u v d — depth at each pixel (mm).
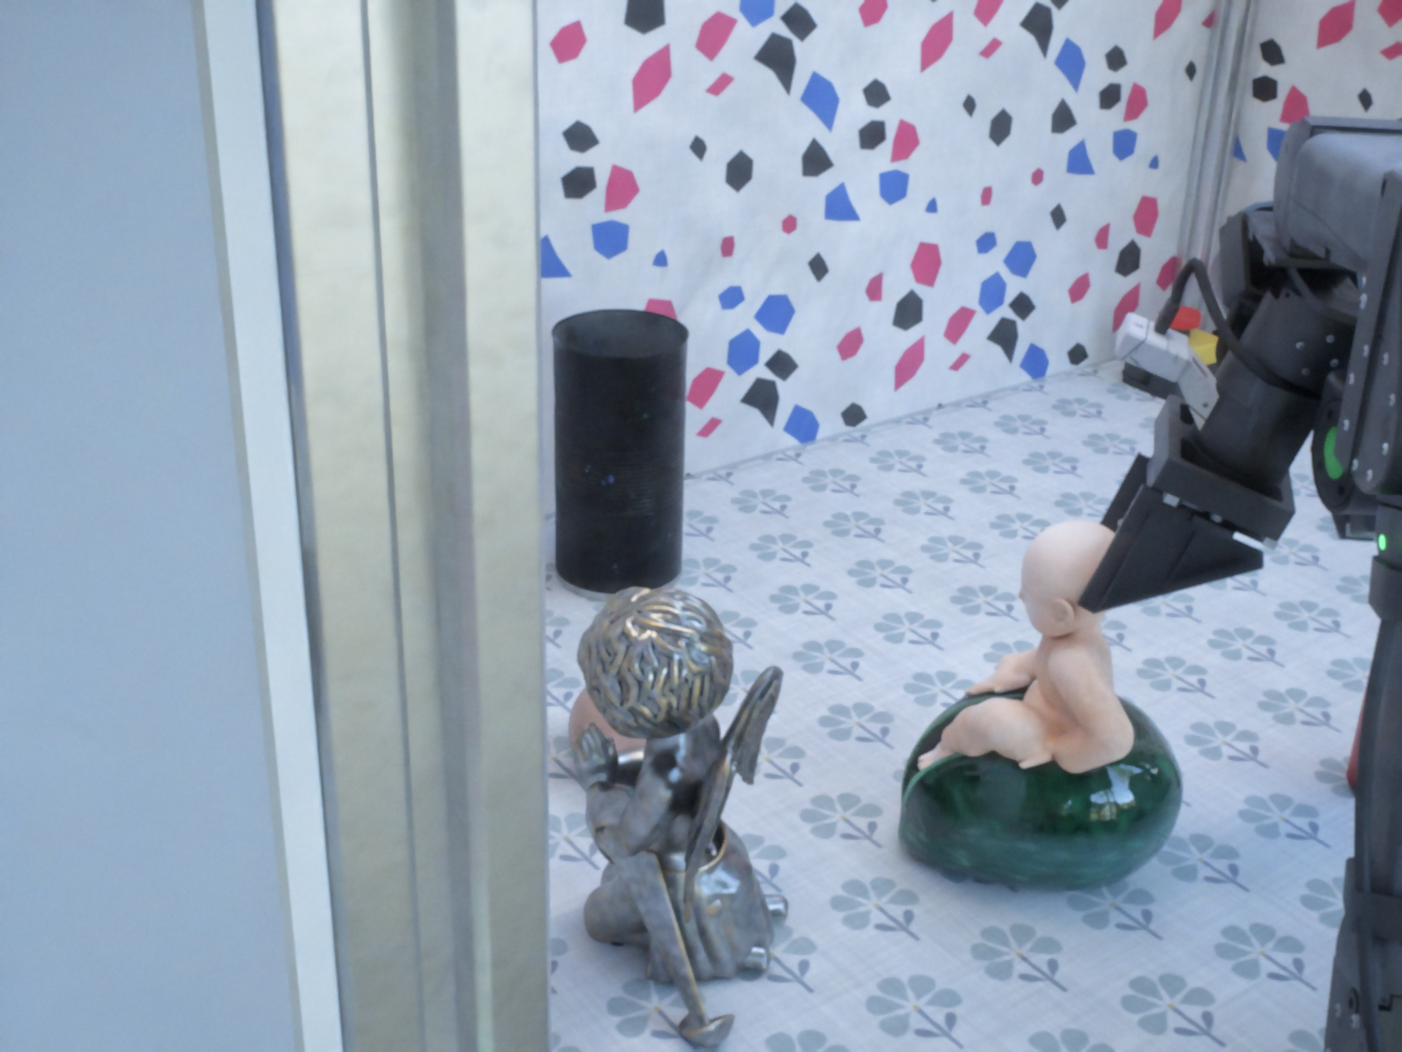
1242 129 1764
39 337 228
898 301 1618
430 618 206
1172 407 990
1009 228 1668
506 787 215
